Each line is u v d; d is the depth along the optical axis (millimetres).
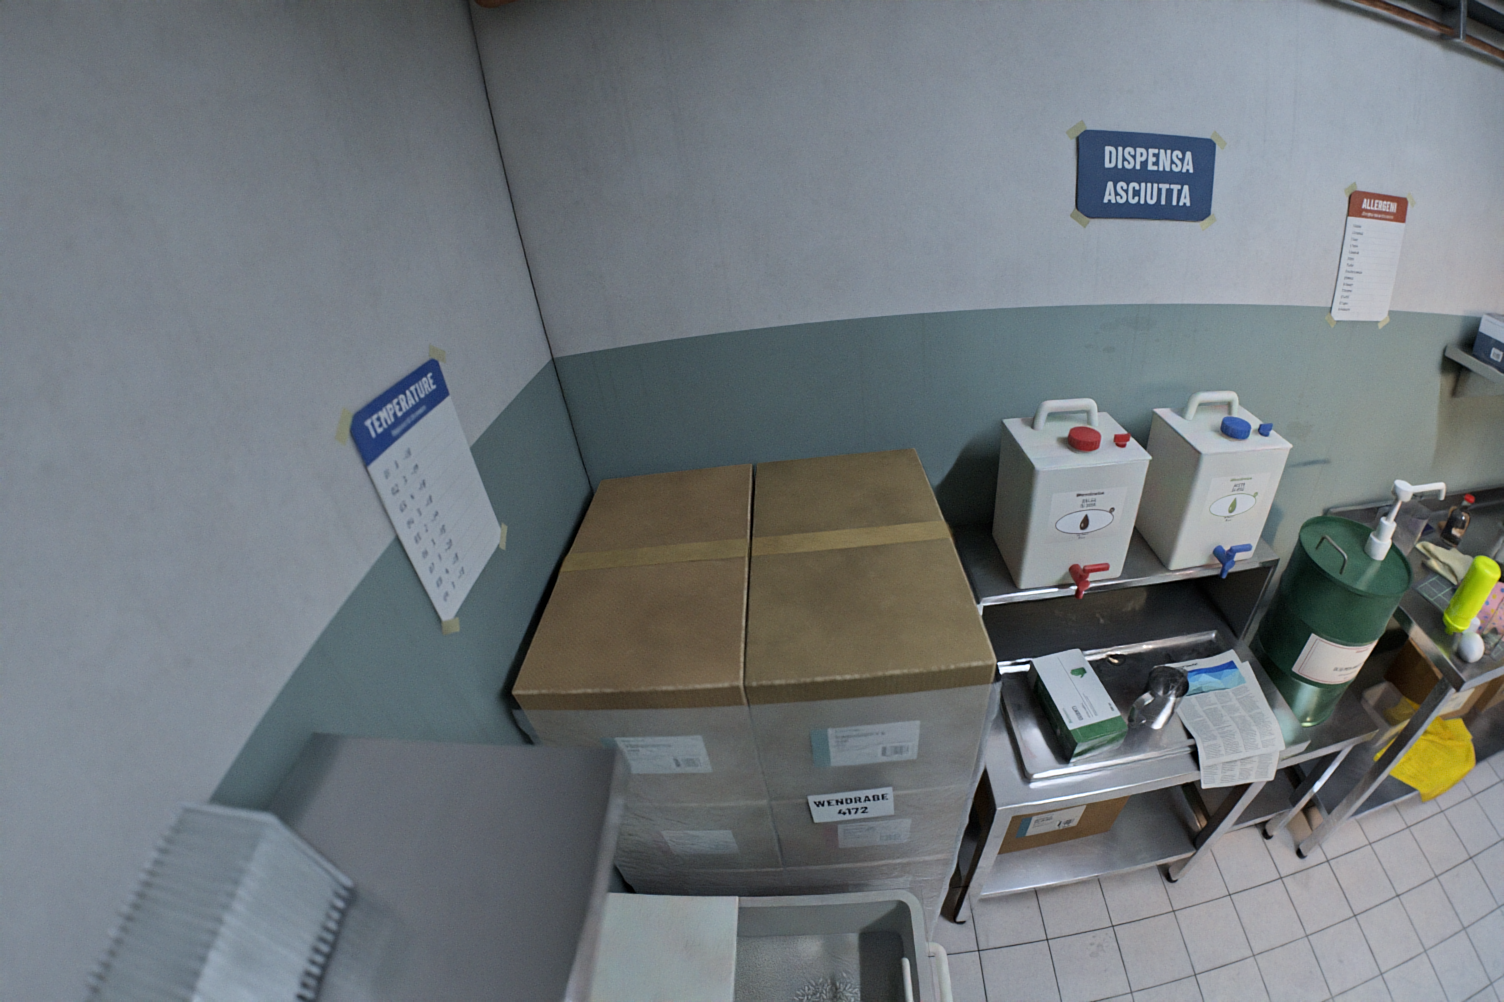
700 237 1007
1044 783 1015
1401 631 1527
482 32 799
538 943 305
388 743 448
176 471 355
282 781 421
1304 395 1087
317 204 508
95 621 274
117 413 301
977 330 1079
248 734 396
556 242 1014
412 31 635
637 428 1222
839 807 877
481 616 815
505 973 288
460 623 759
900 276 1032
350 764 429
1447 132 693
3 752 189
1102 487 969
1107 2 725
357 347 586
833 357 1124
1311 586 989
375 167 599
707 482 1169
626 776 429
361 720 542
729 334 1107
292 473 486
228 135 377
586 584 949
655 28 808
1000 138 882
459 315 806
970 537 1262
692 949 894
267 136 425
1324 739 1045
